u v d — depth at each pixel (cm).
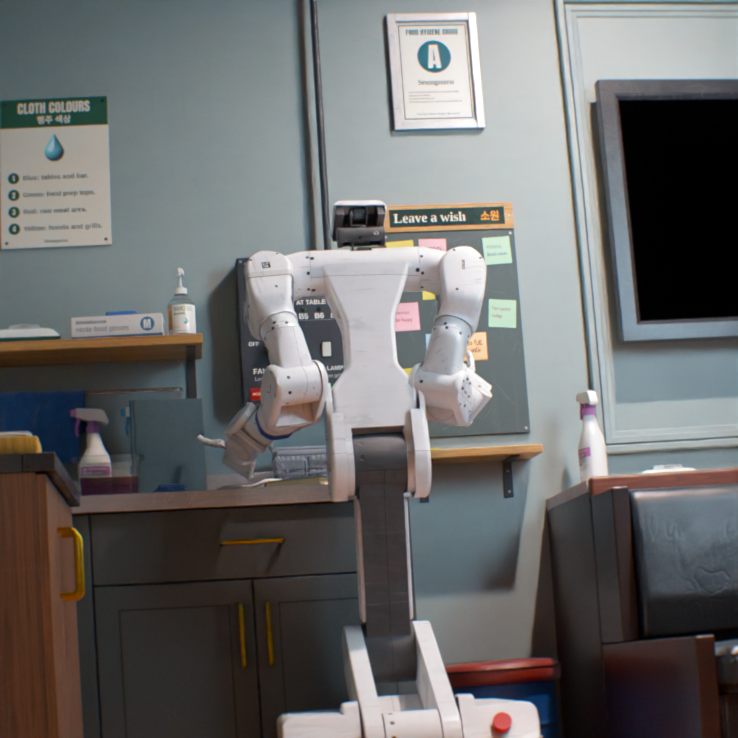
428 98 466.1
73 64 457.5
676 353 461.3
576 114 469.4
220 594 387.6
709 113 468.0
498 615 442.7
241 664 385.1
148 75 459.3
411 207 458.9
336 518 393.8
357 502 368.2
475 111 466.9
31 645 259.6
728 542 378.2
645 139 464.3
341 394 371.4
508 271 459.0
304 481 399.2
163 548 388.1
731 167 465.7
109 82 457.7
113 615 383.9
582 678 414.4
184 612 385.9
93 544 386.4
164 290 448.8
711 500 381.4
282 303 370.5
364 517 367.0
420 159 463.4
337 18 468.3
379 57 467.5
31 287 445.0
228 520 390.9
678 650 331.0
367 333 376.1
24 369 440.8
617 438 453.7
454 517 446.2
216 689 383.4
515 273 459.1
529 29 474.1
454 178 463.4
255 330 373.7
